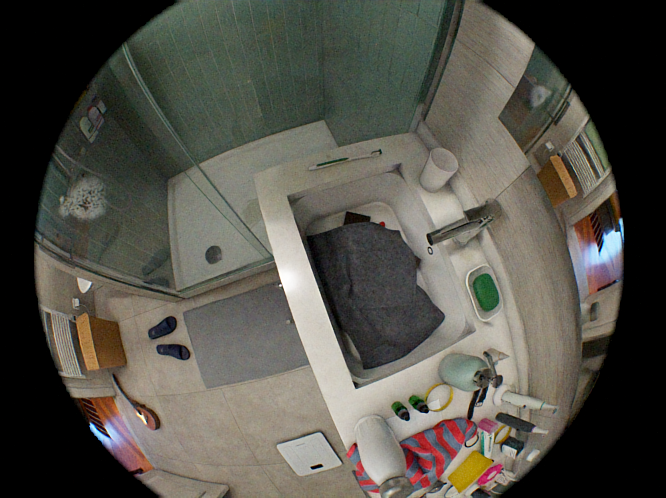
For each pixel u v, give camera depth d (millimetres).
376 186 652
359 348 612
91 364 806
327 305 580
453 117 446
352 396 436
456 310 536
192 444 1053
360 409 428
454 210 542
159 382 1176
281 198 551
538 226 323
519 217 372
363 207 723
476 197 493
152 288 983
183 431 1080
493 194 430
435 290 612
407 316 621
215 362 1233
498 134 340
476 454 346
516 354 433
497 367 437
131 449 891
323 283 645
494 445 365
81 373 727
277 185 560
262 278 1372
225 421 1132
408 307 625
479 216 355
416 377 444
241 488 954
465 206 530
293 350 1260
